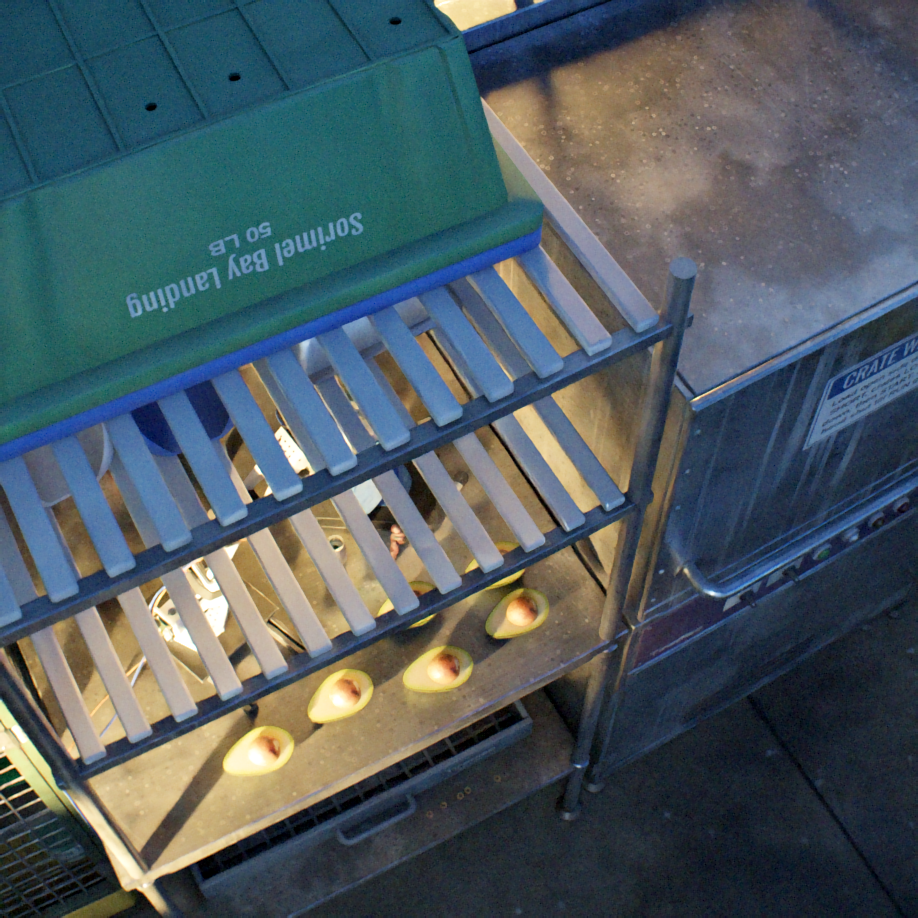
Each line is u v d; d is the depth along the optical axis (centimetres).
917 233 178.0
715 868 266.4
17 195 119.4
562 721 257.7
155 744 155.7
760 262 175.5
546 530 217.5
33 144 123.2
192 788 192.3
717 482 182.2
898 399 195.8
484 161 140.6
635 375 173.4
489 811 247.1
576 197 182.7
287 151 128.9
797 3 206.0
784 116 191.3
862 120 190.7
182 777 193.3
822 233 178.2
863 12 204.7
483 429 229.2
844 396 183.7
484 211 144.8
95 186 121.7
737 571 213.0
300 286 139.3
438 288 146.0
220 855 242.5
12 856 263.1
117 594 128.4
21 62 130.0
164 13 133.7
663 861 267.7
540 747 254.6
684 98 193.7
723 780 277.9
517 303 144.6
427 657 201.6
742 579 197.0
